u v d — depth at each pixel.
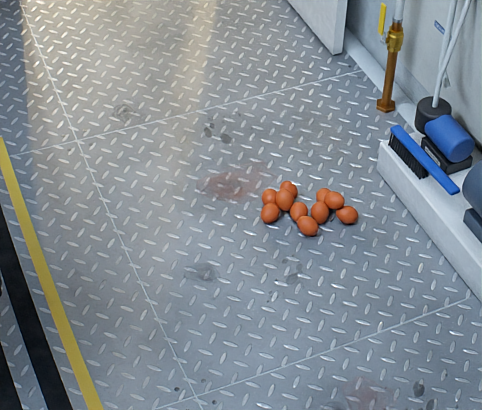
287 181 2.386
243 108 2.694
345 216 2.332
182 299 2.110
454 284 2.216
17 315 2.013
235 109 2.687
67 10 3.018
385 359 2.020
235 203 2.382
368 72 2.883
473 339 2.082
